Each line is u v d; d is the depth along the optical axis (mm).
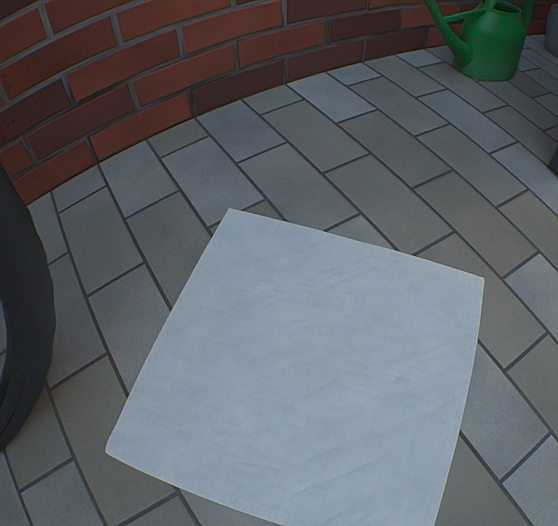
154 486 485
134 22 550
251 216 677
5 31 407
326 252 648
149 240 654
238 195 700
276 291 615
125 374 550
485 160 772
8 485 464
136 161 743
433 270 641
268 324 590
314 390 550
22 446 492
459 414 540
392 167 744
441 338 589
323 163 742
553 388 560
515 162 778
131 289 611
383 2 794
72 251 643
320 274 630
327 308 605
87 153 706
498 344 589
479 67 896
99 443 505
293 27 746
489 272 646
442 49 1003
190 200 694
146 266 631
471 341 589
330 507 484
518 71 985
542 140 827
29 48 462
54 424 511
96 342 570
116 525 458
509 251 668
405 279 631
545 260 664
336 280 626
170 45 633
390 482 499
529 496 490
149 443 509
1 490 459
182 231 663
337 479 500
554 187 753
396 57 955
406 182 727
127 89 654
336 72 900
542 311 618
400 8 832
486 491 495
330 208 691
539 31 1156
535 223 702
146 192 703
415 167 748
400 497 491
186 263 634
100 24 514
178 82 711
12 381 404
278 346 576
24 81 503
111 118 682
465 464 511
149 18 561
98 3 479
